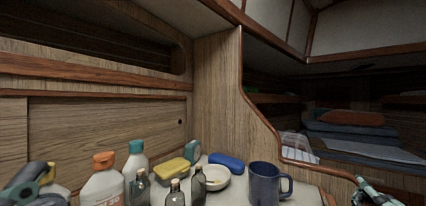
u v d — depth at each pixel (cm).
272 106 150.4
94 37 51.4
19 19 39.1
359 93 172.8
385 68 116.5
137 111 41.7
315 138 139.2
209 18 47.1
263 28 61.3
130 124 39.9
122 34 57.3
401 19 81.7
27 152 23.7
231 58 52.7
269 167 34.8
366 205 96.9
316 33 104.0
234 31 52.0
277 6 69.5
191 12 43.9
